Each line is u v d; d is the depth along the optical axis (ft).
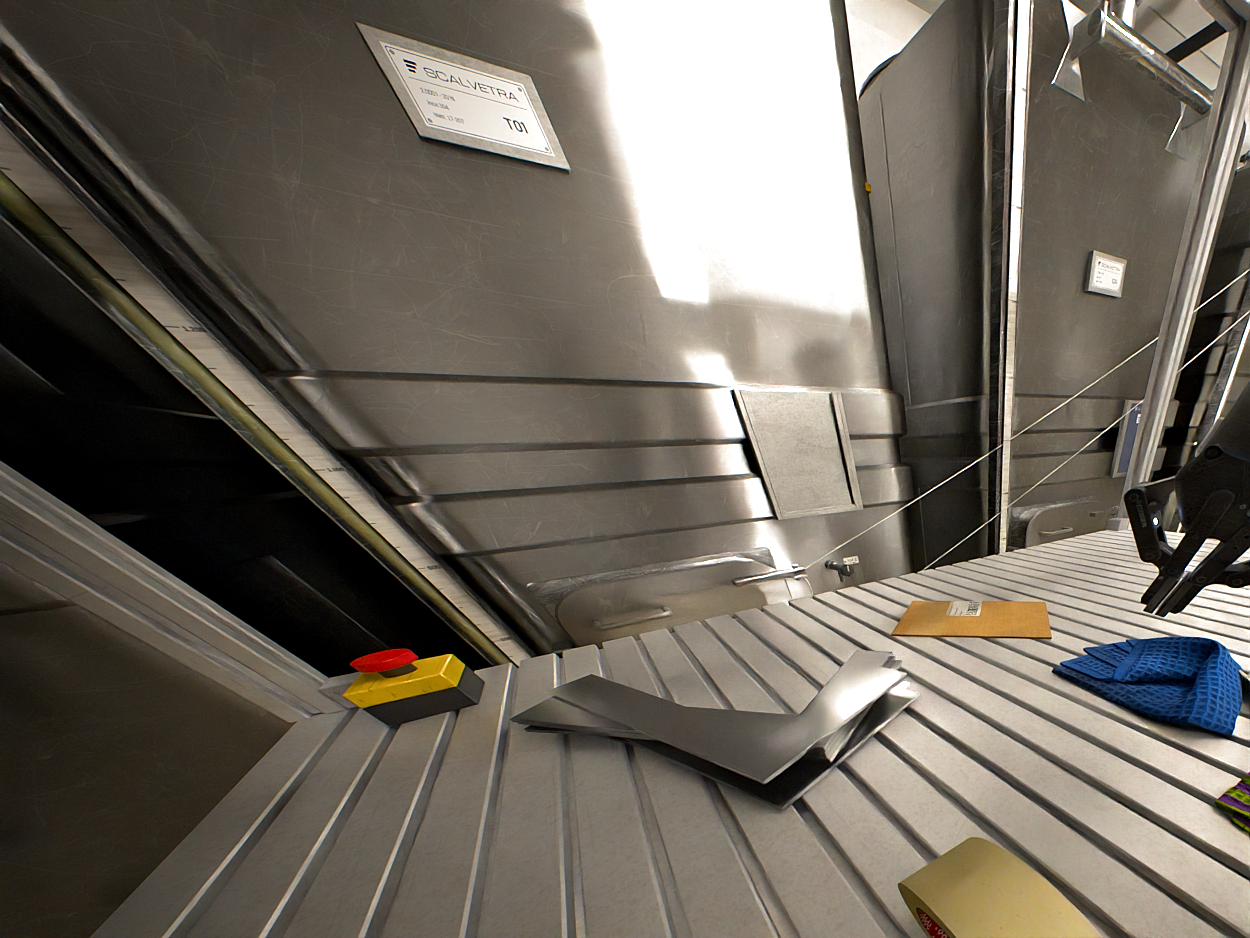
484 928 0.759
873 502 3.148
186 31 1.201
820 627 1.969
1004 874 0.532
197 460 2.248
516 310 1.789
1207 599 2.097
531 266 1.751
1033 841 0.874
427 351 1.716
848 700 1.213
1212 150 2.305
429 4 1.368
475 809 1.017
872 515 3.275
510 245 1.695
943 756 1.122
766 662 1.665
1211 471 0.721
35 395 1.676
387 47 1.348
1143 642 1.466
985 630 1.837
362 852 0.916
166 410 2.356
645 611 2.510
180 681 1.801
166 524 1.845
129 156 1.244
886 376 2.815
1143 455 3.328
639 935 0.734
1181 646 1.360
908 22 5.473
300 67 1.309
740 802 1.004
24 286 2.028
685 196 1.889
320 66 1.324
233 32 1.234
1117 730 1.192
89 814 1.848
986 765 1.125
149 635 1.156
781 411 2.483
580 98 1.612
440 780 1.116
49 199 1.159
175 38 1.198
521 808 1.014
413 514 1.906
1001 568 2.758
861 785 1.084
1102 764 1.071
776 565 3.044
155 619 1.163
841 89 1.993
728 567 2.664
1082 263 3.166
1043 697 1.360
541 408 1.934
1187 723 1.139
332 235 1.477
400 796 1.068
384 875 0.864
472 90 1.464
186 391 2.625
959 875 0.546
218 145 1.301
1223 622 1.851
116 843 1.937
